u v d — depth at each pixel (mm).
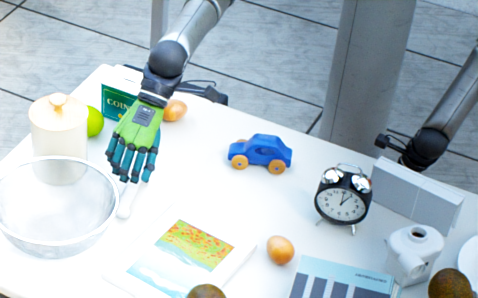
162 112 1941
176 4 3861
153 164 1925
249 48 3640
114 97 2149
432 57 3564
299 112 3370
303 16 3772
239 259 1867
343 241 1912
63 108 1991
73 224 1973
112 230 1958
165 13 3058
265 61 3581
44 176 2047
